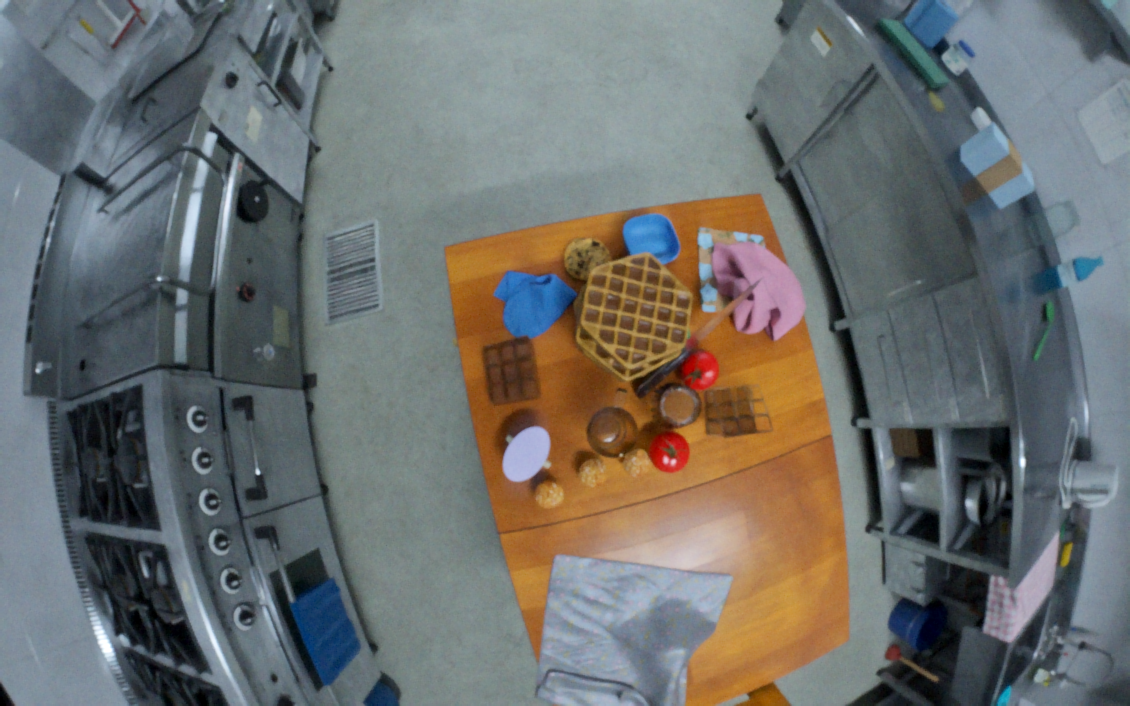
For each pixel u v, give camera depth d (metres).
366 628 1.204
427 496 1.343
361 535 1.292
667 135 1.688
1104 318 0.491
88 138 0.533
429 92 1.698
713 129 1.713
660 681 0.543
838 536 0.641
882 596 1.289
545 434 0.611
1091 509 0.468
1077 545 0.487
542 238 0.736
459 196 1.581
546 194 1.596
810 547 0.637
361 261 1.660
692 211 0.762
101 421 0.488
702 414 0.684
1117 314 0.427
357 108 1.673
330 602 0.911
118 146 0.673
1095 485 0.420
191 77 0.730
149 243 0.610
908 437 1.169
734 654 0.587
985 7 0.581
